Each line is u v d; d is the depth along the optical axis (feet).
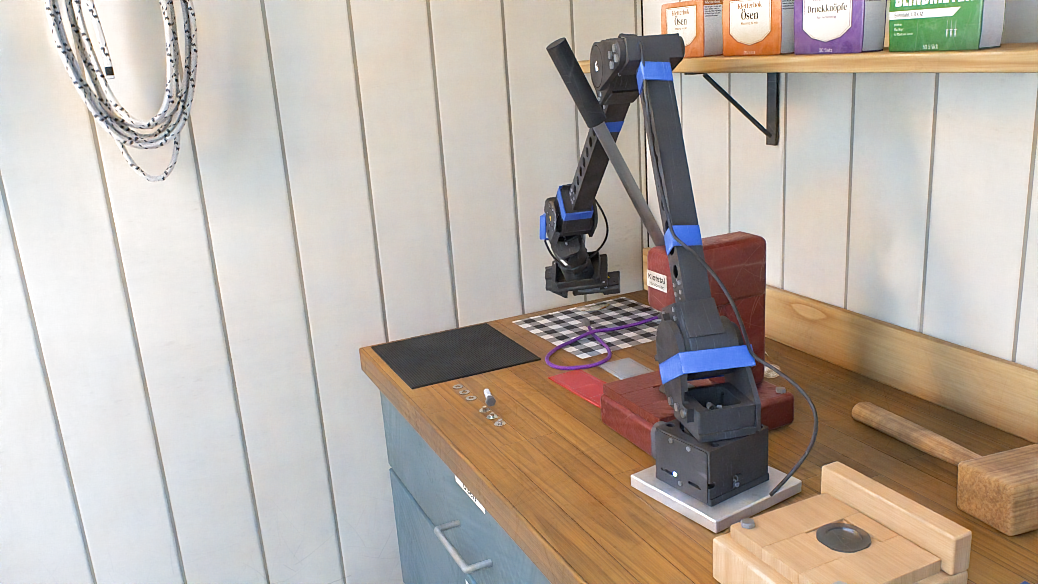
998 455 3.089
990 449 3.519
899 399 4.041
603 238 5.902
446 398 4.434
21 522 4.757
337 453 5.446
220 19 4.603
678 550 2.988
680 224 3.326
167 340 4.862
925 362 3.965
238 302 4.979
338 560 5.619
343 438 5.440
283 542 5.430
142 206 4.651
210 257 4.861
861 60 3.255
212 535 5.228
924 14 3.112
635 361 4.727
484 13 5.198
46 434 4.709
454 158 5.327
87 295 4.638
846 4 3.418
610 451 3.739
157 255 4.739
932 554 2.532
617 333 5.211
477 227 5.495
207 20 4.578
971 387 3.763
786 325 4.789
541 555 3.128
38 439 4.698
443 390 4.541
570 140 5.629
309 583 5.570
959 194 3.731
